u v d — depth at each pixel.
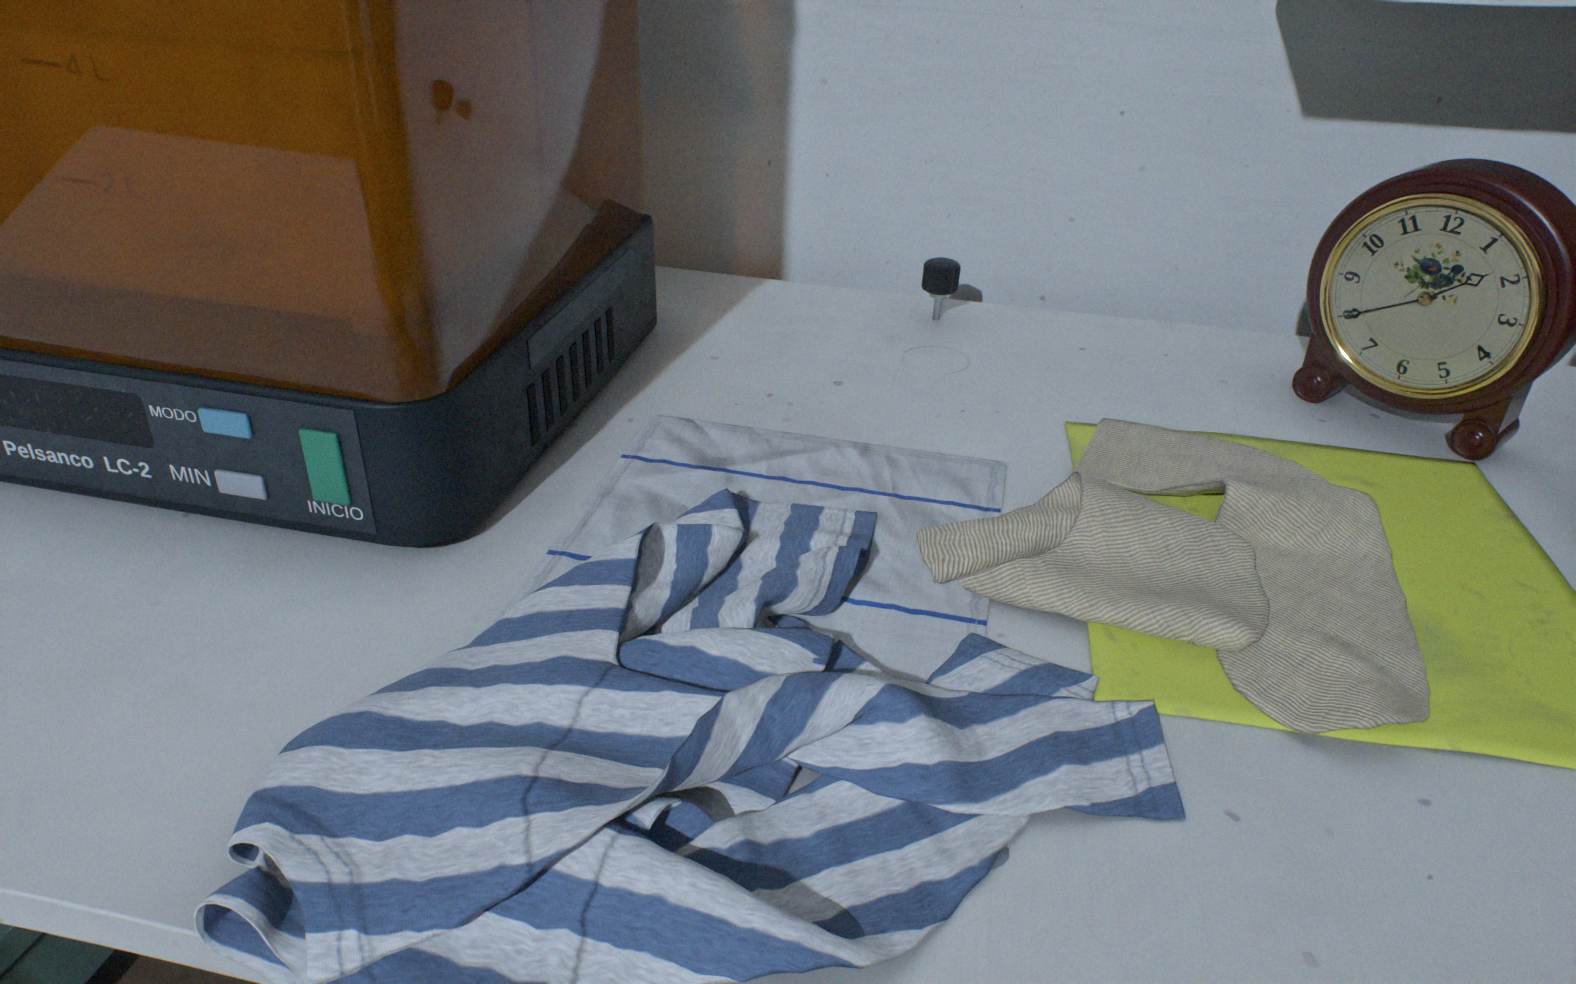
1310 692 0.441
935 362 0.717
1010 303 0.856
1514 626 0.491
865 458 0.602
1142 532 0.514
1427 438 0.647
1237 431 0.646
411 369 0.482
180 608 0.472
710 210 0.872
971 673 0.446
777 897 0.352
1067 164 0.796
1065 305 0.847
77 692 0.426
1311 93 0.740
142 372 0.486
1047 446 0.623
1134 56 0.753
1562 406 0.690
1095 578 0.490
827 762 0.395
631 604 0.447
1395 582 0.510
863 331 0.758
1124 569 0.501
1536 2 0.546
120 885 0.351
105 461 0.515
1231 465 0.600
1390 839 0.385
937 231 0.840
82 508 0.535
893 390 0.679
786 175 0.845
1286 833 0.386
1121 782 0.400
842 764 0.394
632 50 0.825
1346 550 0.528
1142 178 0.790
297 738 0.382
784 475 0.583
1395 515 0.566
